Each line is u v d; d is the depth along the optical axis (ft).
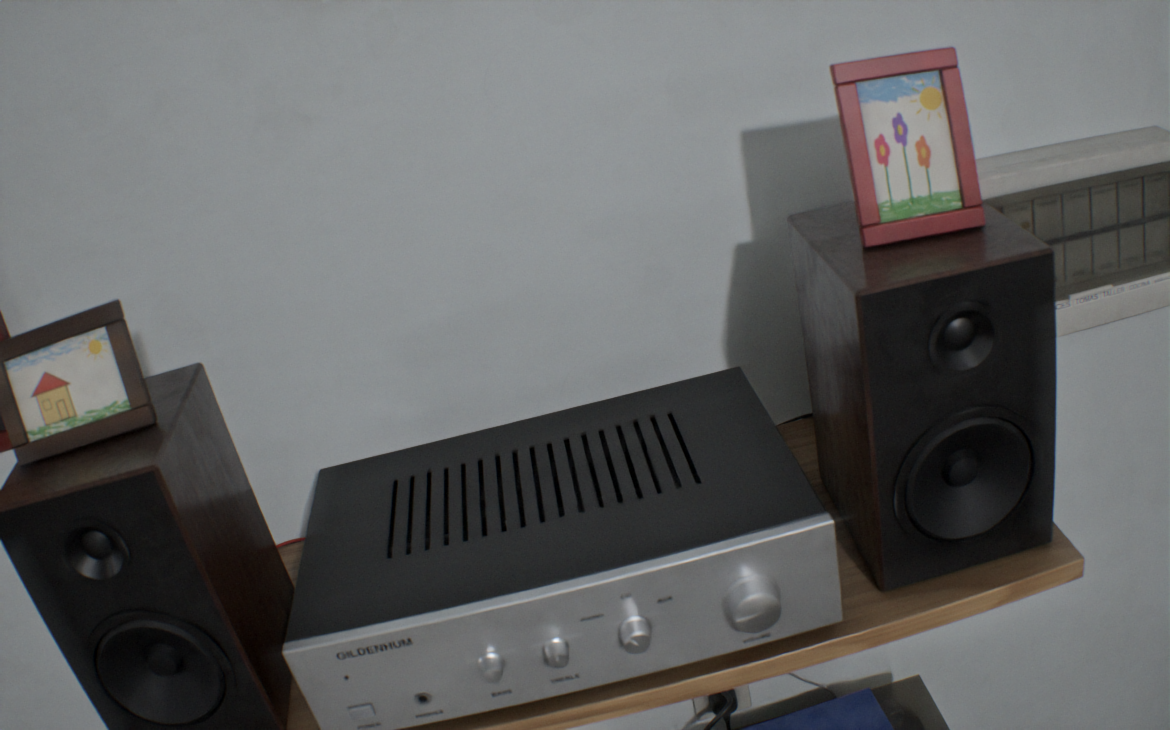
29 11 2.787
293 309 3.339
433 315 3.412
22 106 2.913
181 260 3.216
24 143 2.965
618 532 2.581
